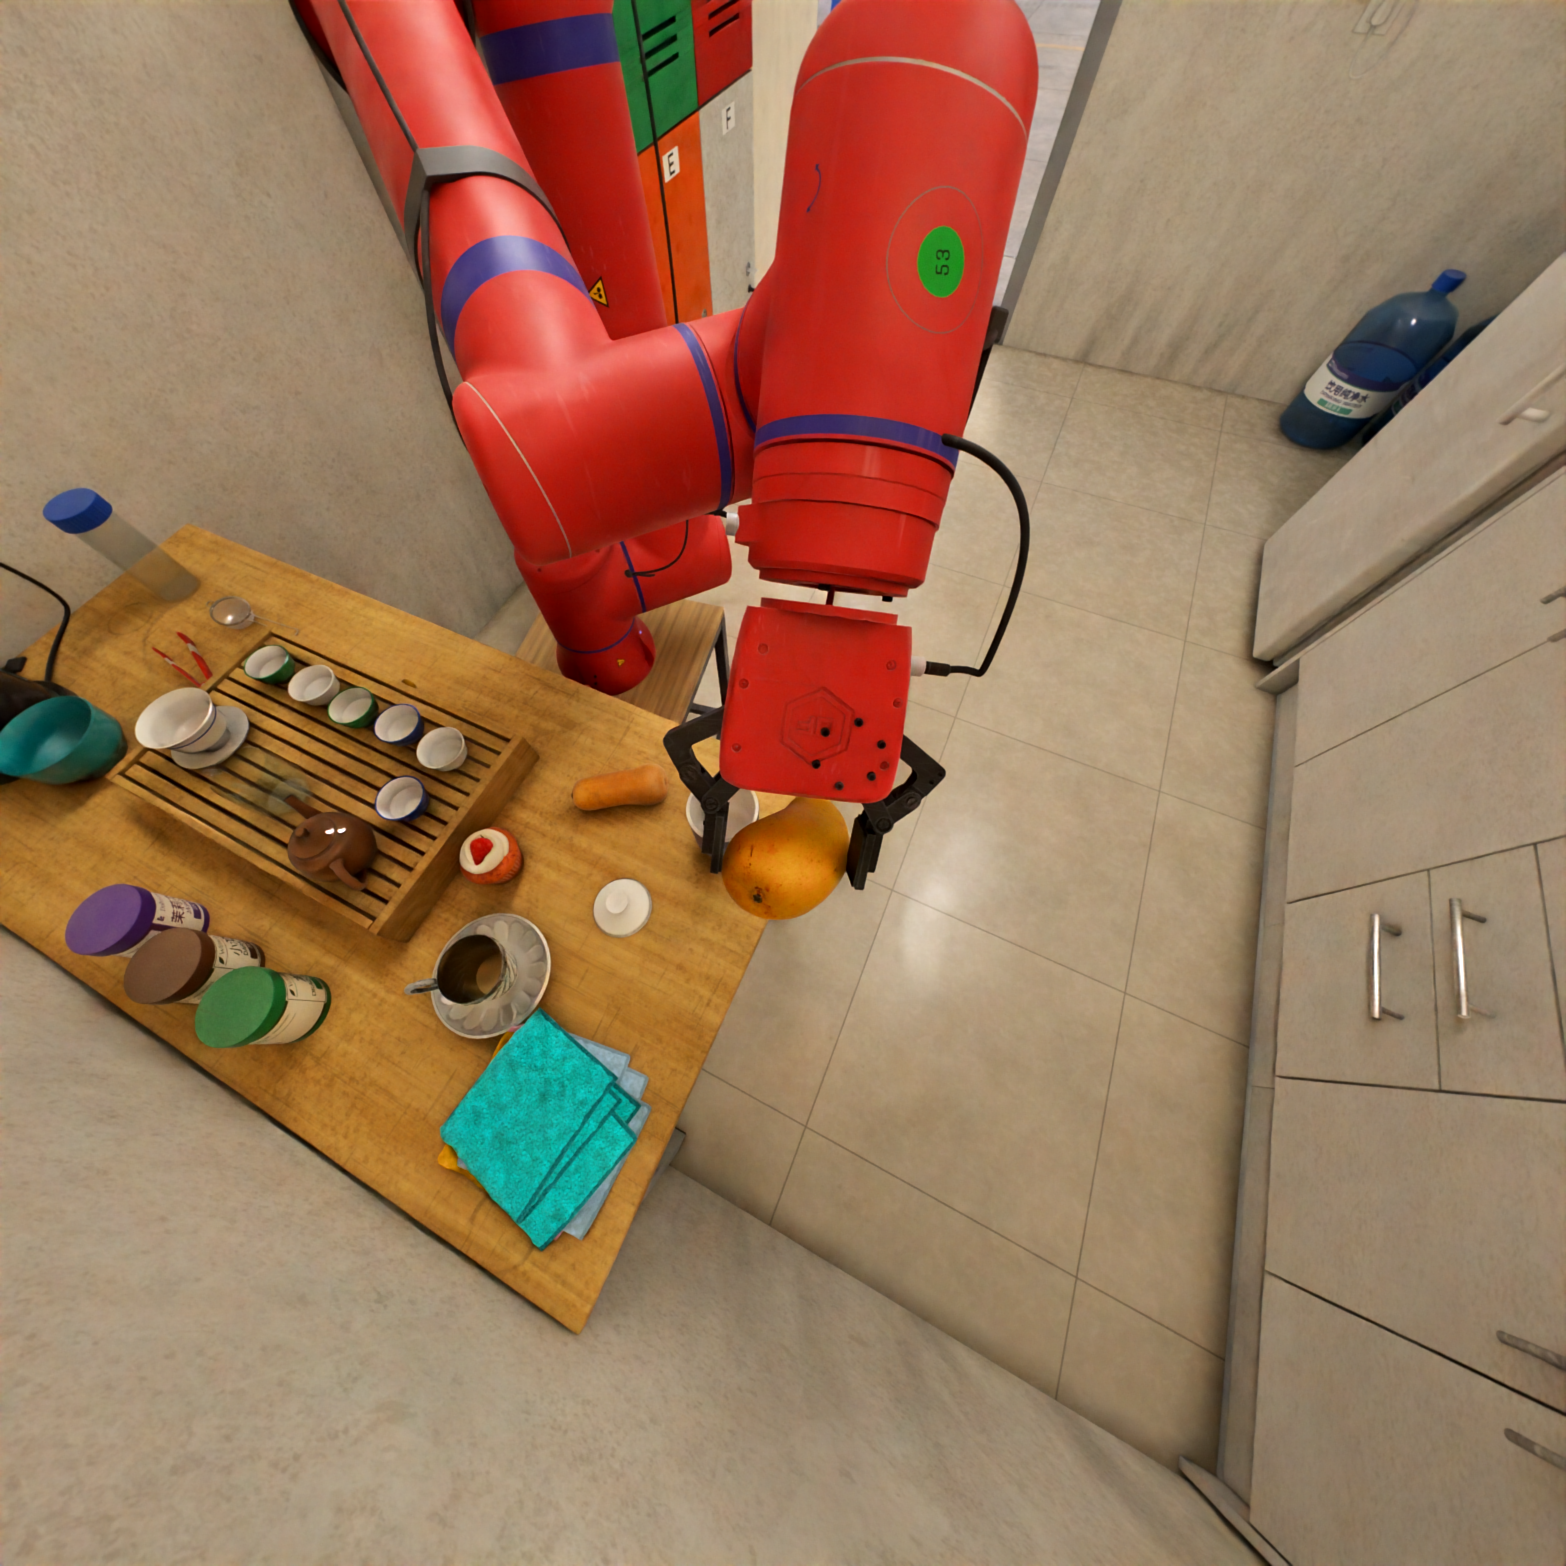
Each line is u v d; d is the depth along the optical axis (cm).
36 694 80.0
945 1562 49.2
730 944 66.6
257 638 82.1
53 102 75.2
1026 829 147.3
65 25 73.9
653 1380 52.6
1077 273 218.2
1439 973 87.7
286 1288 42.1
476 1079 61.1
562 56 48.2
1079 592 182.9
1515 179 161.5
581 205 55.5
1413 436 136.0
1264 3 156.0
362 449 128.3
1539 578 97.5
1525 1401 62.3
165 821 76.1
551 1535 34.7
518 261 29.8
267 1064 62.4
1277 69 163.5
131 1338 33.4
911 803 31.5
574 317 30.0
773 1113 120.4
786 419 22.8
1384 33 151.7
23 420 83.1
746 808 71.6
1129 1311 104.6
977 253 20.4
